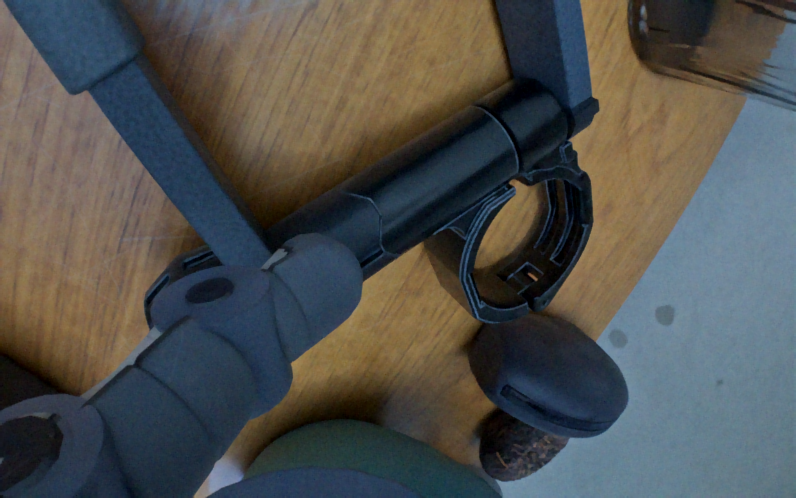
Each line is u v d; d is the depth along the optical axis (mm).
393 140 173
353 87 155
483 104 154
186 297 59
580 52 143
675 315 307
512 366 211
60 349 155
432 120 175
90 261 144
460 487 174
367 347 225
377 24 147
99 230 141
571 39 138
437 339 245
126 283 155
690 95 236
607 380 224
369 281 203
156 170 98
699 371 280
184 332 51
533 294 206
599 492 314
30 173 121
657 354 311
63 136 121
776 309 246
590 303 298
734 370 259
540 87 152
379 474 171
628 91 212
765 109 276
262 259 124
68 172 127
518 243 233
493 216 161
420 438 294
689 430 273
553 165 165
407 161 144
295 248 75
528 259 222
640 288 338
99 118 124
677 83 226
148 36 119
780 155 262
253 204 162
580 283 279
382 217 139
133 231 147
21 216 126
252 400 56
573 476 337
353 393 239
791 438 215
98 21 75
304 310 67
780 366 234
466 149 145
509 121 148
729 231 286
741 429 243
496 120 148
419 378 257
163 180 100
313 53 143
